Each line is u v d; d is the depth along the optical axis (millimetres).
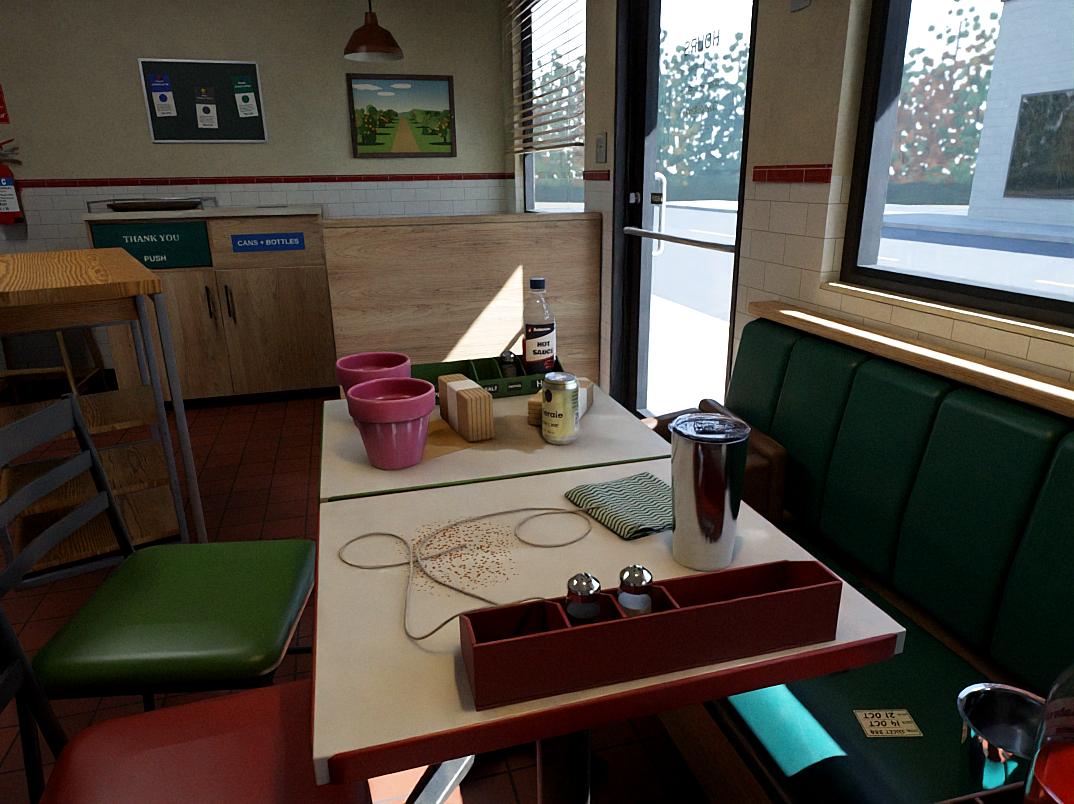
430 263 2765
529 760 1521
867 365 1357
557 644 635
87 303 2109
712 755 1266
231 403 3939
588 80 2906
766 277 1824
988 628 1093
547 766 959
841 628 741
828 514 1433
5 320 2008
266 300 3765
